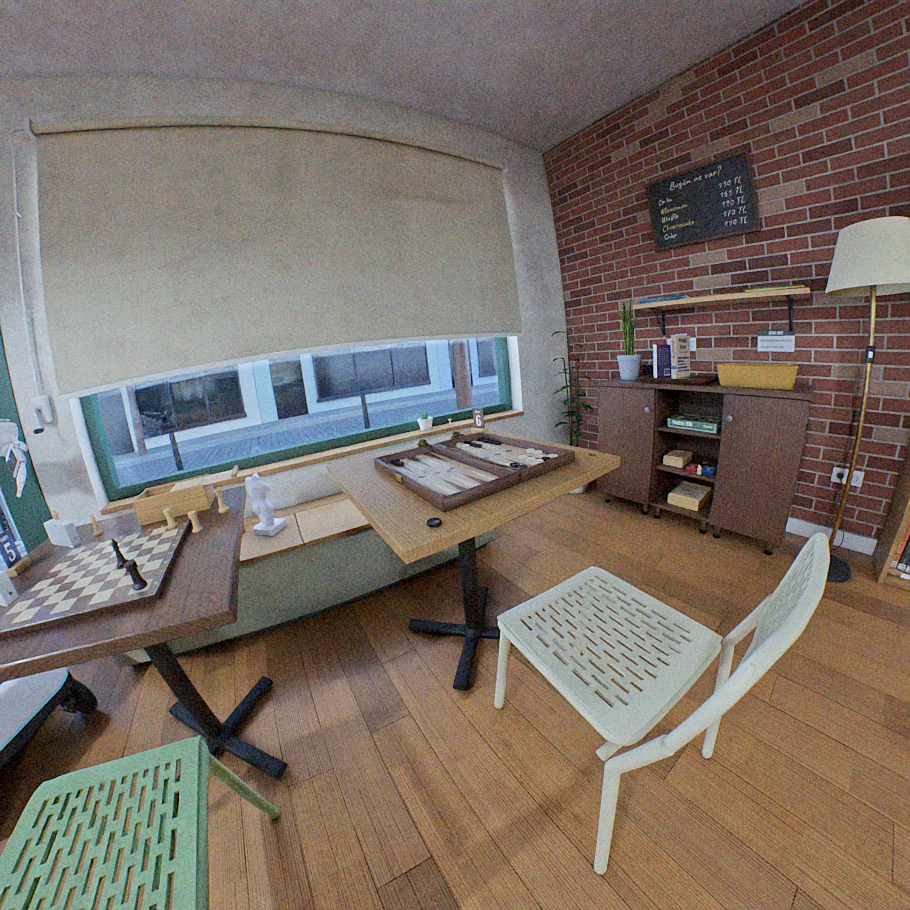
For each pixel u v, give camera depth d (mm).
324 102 1309
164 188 1029
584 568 1490
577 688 498
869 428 902
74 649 285
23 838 180
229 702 875
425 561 1592
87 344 997
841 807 299
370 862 444
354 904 359
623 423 1847
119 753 602
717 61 922
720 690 222
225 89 1045
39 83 613
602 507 2073
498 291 2065
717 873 301
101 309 1005
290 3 742
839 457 1040
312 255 1459
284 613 1257
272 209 1310
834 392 1024
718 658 804
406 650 1144
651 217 1620
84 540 619
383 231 1617
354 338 1650
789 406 1013
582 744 679
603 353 2273
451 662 1066
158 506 732
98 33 577
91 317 987
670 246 1586
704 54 938
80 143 773
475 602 1108
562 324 2489
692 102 1127
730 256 1314
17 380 865
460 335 1956
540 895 355
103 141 823
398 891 386
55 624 317
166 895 182
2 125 589
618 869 368
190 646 1052
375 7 834
